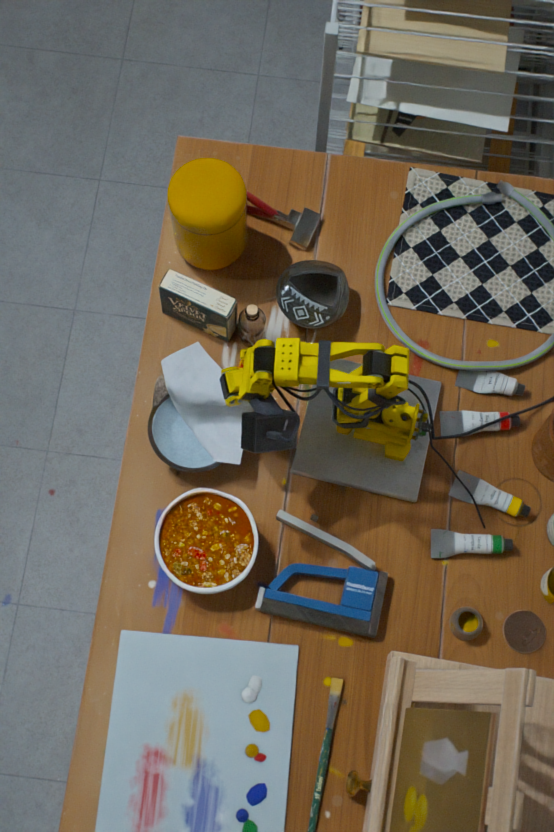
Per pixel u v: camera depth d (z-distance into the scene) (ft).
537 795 4.661
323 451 5.230
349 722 4.909
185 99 8.886
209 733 4.864
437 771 4.387
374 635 4.957
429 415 5.187
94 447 7.992
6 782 7.286
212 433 5.195
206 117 8.840
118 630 5.010
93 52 9.000
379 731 4.772
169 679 4.930
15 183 8.625
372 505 5.211
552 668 4.999
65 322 8.281
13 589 7.670
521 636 5.020
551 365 5.444
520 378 5.420
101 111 8.836
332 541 5.082
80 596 7.665
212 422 5.212
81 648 7.558
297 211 5.545
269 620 5.039
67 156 8.707
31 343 8.225
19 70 8.934
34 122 8.793
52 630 7.590
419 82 6.451
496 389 5.345
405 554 5.144
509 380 5.329
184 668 4.946
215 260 5.371
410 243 5.617
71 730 7.393
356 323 5.491
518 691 4.126
